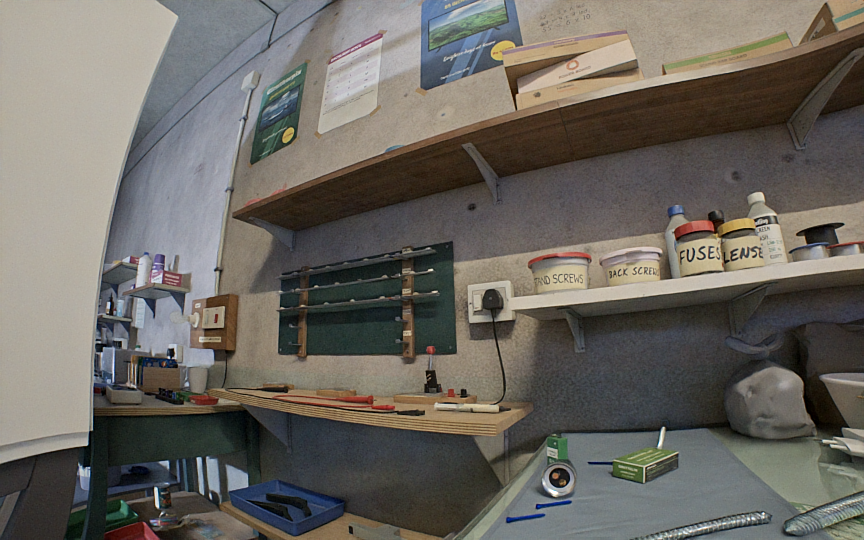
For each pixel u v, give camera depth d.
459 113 0.995
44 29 0.385
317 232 1.186
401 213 1.026
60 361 0.373
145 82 0.520
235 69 1.866
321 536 0.760
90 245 0.434
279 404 0.766
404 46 1.170
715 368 0.585
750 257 0.451
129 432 0.768
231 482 1.209
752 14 0.632
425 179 0.897
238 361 1.287
